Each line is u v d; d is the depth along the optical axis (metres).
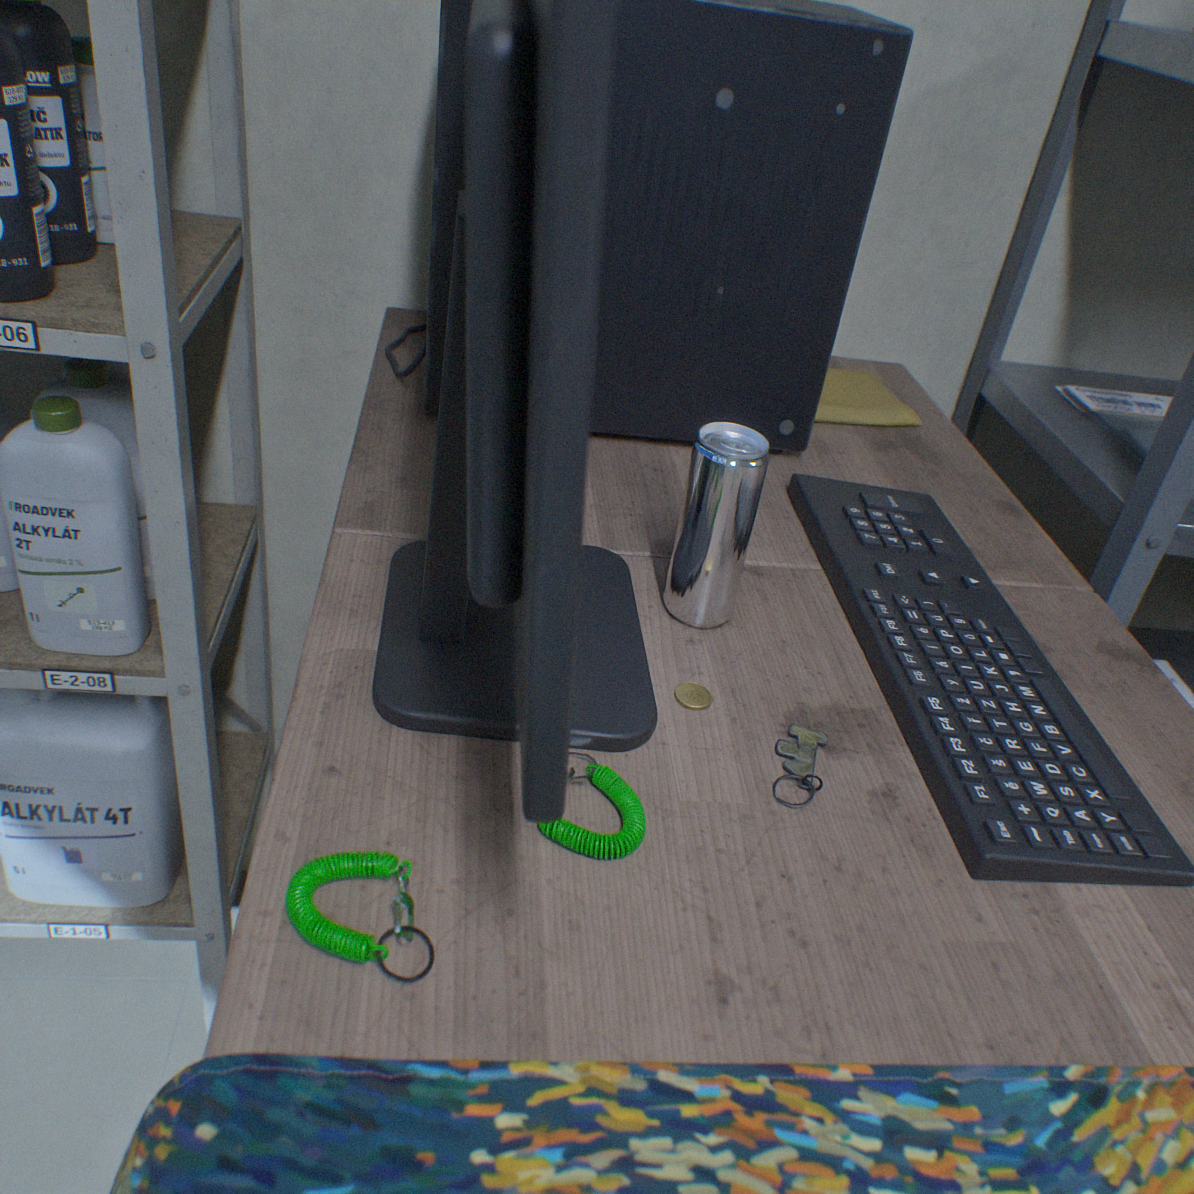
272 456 1.281
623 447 0.966
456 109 0.799
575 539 0.346
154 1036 1.418
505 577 0.435
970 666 0.711
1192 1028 0.514
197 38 1.031
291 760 0.577
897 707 0.681
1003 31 1.087
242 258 1.136
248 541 1.246
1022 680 0.710
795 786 0.617
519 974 0.485
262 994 0.458
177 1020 1.441
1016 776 0.626
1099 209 1.198
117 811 1.133
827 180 0.851
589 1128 0.428
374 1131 0.414
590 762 0.610
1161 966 0.543
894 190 1.167
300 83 1.060
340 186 1.117
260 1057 0.430
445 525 0.615
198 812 1.118
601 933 0.511
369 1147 0.409
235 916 1.592
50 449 0.904
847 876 0.564
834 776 0.630
